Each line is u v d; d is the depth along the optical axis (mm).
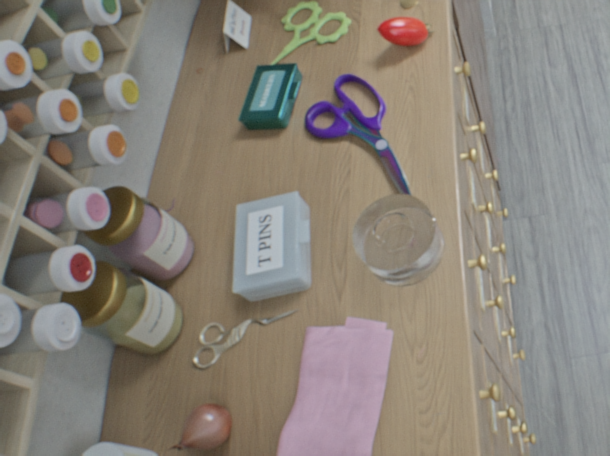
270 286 619
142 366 571
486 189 1231
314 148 713
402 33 756
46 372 484
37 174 423
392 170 683
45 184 436
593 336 1542
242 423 544
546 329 1553
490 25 2051
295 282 621
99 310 485
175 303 588
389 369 573
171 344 584
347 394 554
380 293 615
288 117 729
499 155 1840
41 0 423
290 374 570
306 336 583
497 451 770
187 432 494
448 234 650
